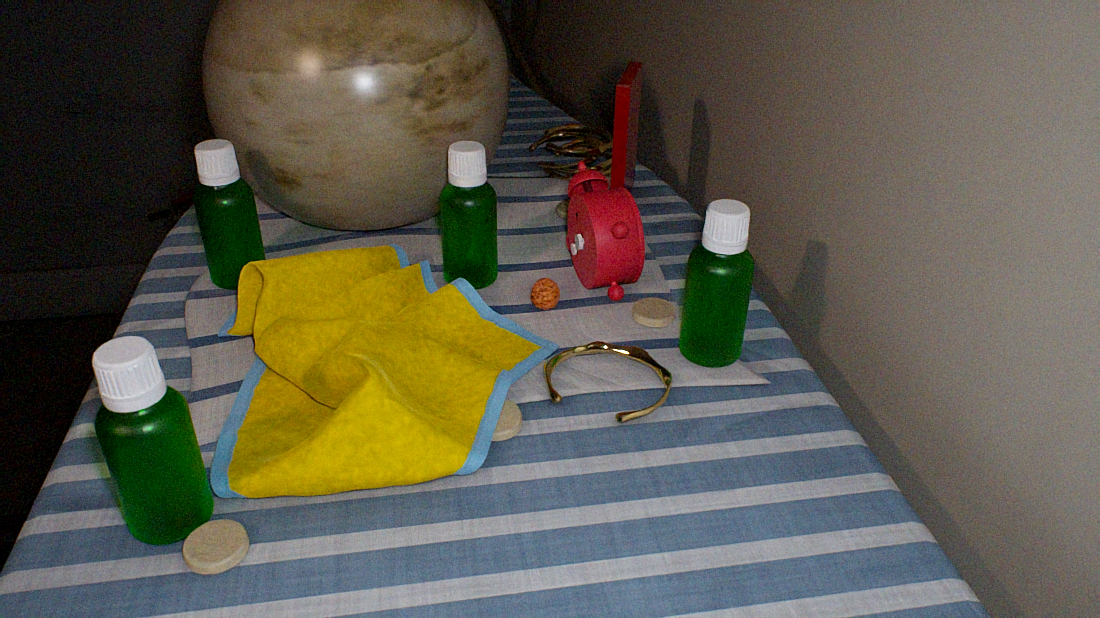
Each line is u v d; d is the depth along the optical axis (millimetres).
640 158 907
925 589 328
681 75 750
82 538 346
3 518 1513
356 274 482
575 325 482
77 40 1772
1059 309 325
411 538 347
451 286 479
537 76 1577
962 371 387
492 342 464
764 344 468
